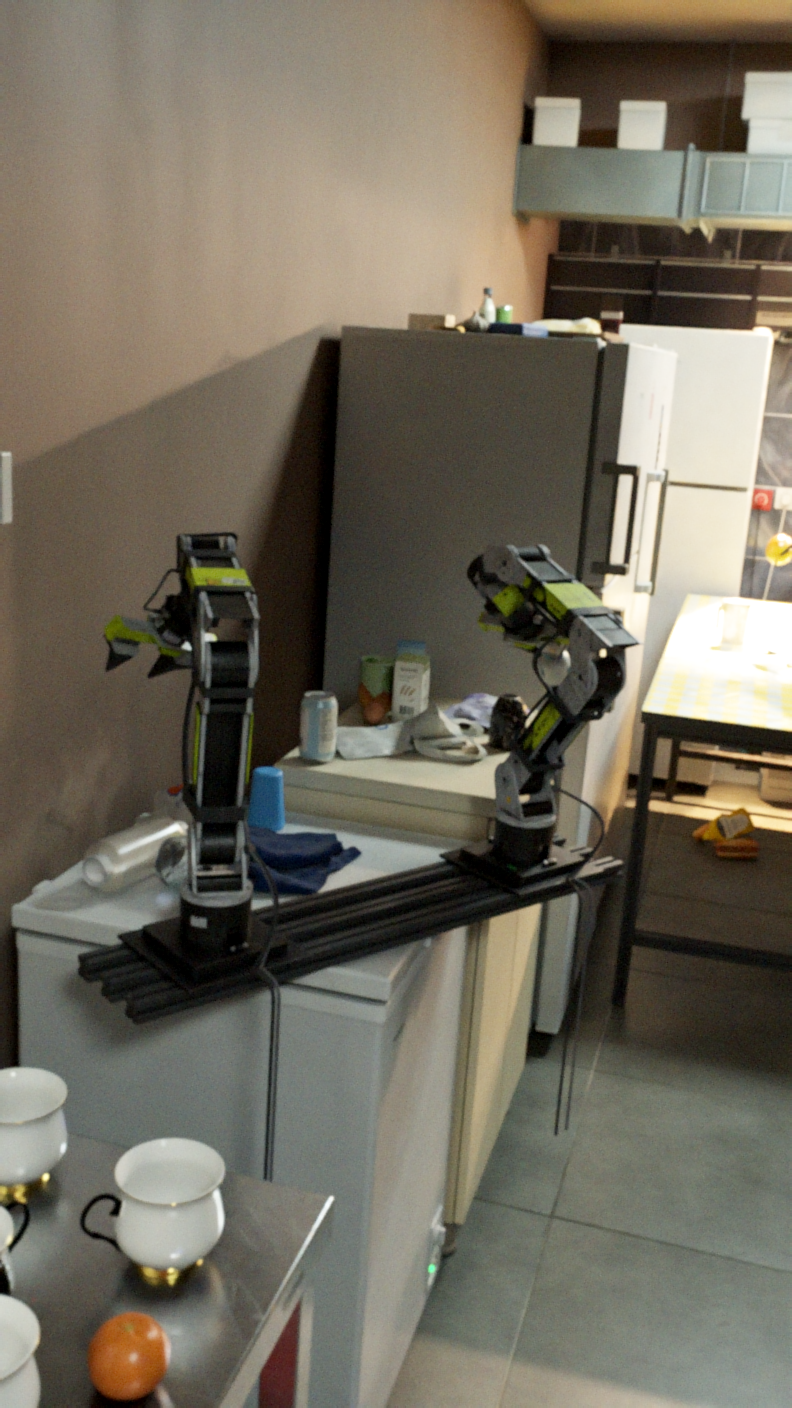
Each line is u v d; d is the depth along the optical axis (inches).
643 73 193.78
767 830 196.29
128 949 67.50
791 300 207.85
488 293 152.31
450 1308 93.53
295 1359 49.97
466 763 95.67
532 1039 131.34
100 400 81.63
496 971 96.44
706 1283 97.85
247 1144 73.54
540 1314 93.52
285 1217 48.78
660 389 147.26
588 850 85.50
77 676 83.45
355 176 121.26
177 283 89.58
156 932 67.75
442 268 154.63
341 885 80.36
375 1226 74.02
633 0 171.35
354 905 74.66
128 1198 44.34
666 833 192.31
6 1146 47.87
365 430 119.79
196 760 64.55
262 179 101.01
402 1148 78.30
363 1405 77.30
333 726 92.93
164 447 90.97
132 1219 44.31
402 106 131.94
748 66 189.65
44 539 77.46
